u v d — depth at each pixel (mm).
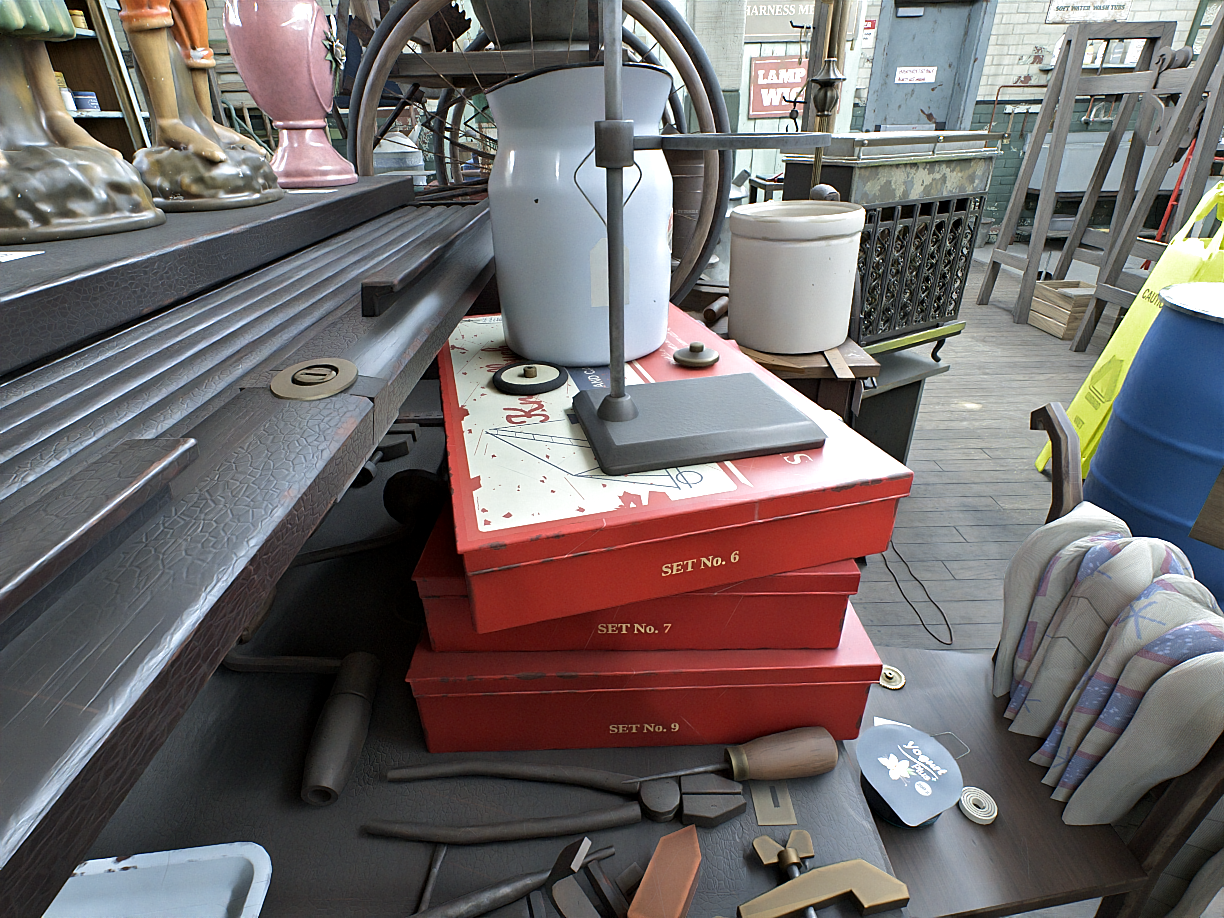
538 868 361
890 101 5814
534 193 459
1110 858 652
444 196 1164
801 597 386
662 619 395
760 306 1132
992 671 873
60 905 340
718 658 401
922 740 710
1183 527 1459
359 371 299
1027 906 623
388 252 606
